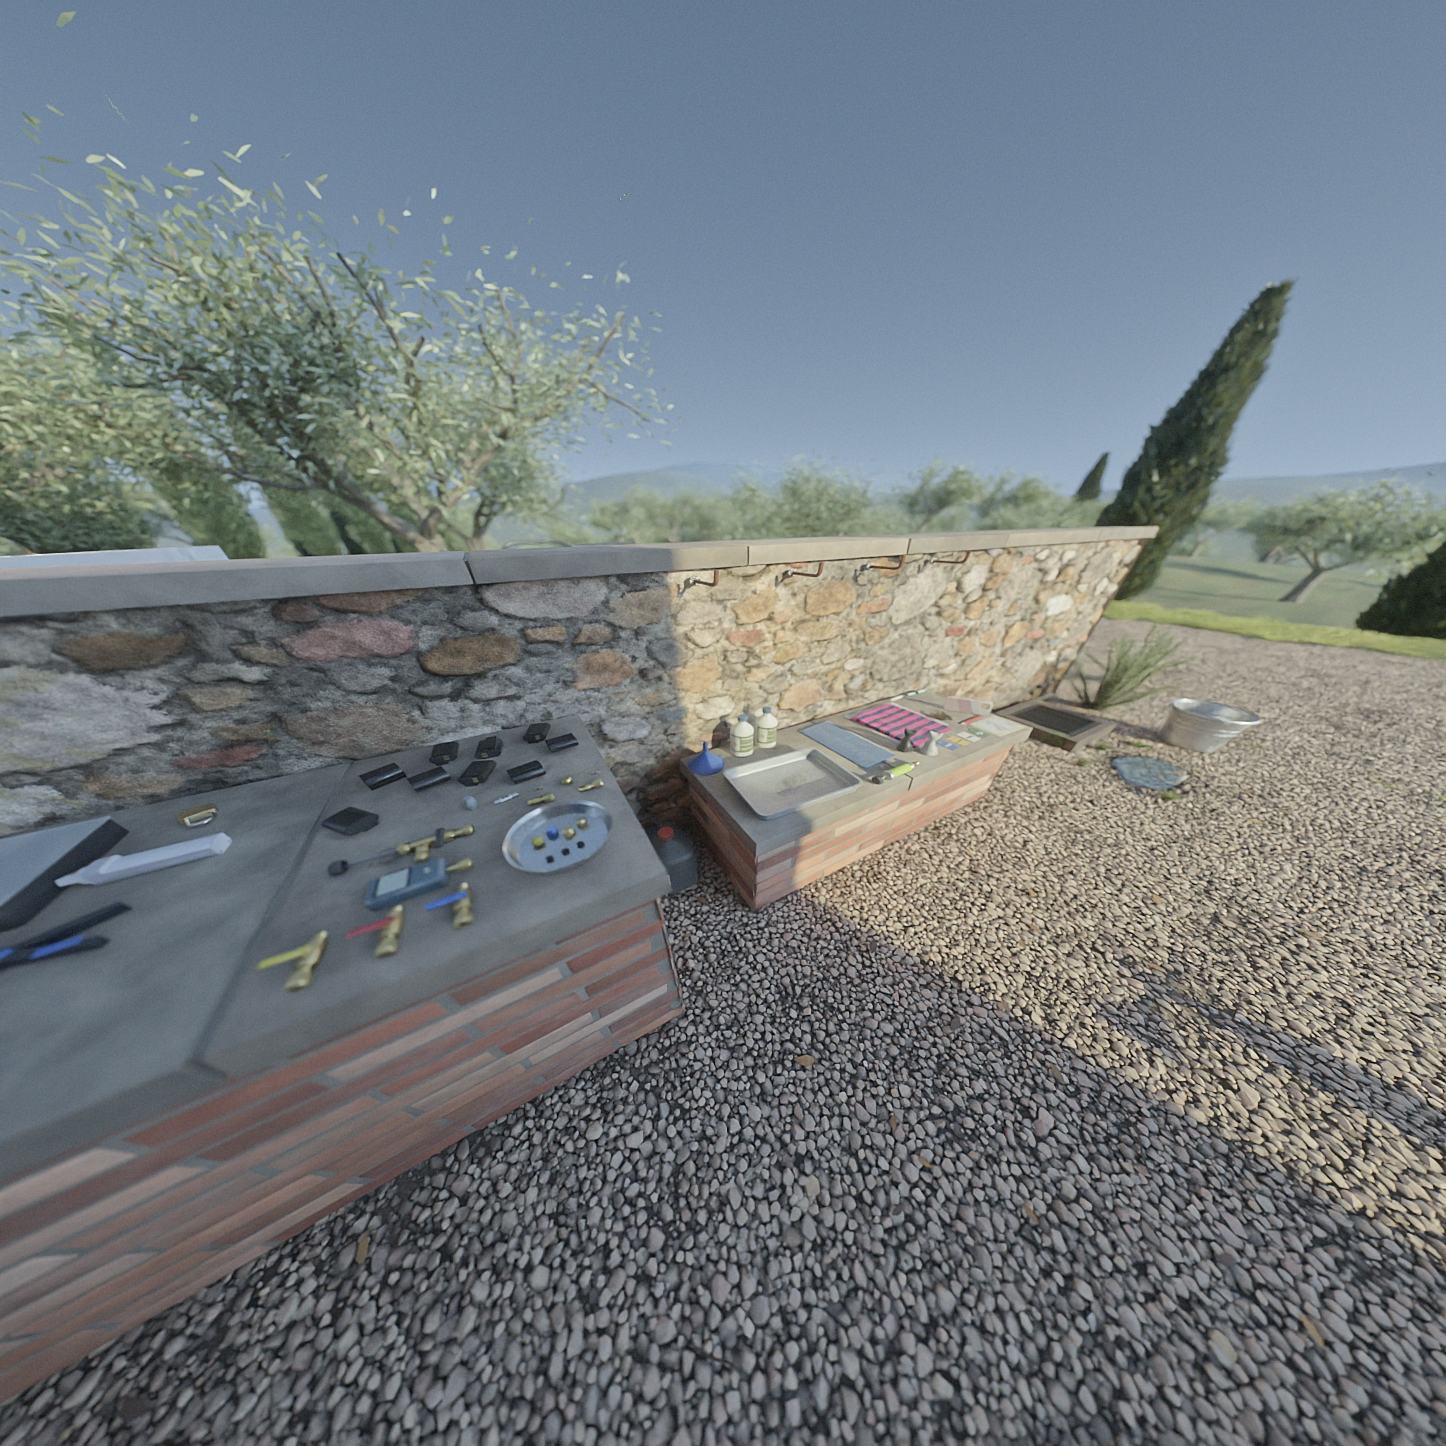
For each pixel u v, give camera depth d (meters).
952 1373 0.530
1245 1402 0.509
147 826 0.642
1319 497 13.330
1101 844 1.391
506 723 0.951
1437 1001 0.923
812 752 1.241
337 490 3.940
